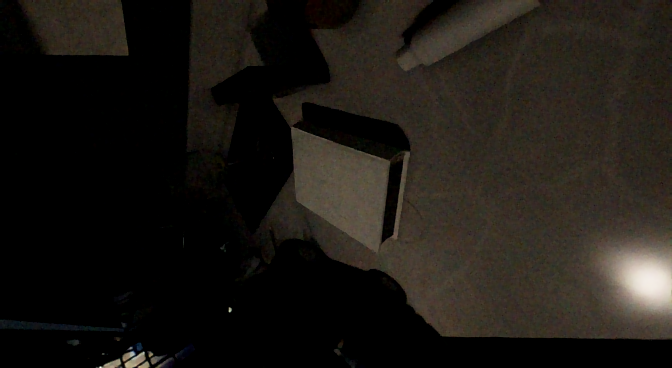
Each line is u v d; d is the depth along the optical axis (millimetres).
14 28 298
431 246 314
